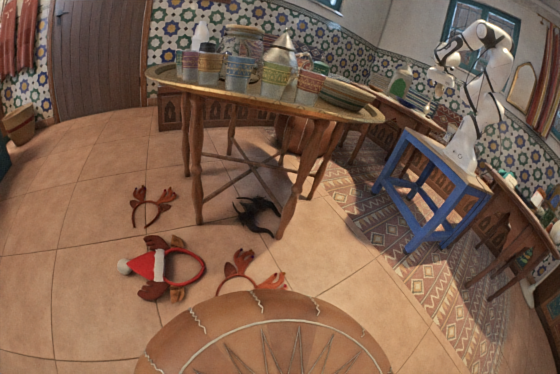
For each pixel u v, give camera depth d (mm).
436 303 559
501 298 552
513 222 436
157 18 981
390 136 1795
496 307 504
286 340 202
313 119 446
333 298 559
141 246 537
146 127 1153
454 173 548
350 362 183
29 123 635
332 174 1163
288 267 625
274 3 1303
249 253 626
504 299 541
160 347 169
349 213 914
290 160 1186
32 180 504
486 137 1218
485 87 405
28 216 379
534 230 309
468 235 1023
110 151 865
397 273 676
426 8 1233
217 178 900
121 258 479
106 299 363
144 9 865
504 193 515
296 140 1157
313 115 339
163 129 1140
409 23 1552
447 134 1470
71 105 993
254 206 781
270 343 196
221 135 1255
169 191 750
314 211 874
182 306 439
